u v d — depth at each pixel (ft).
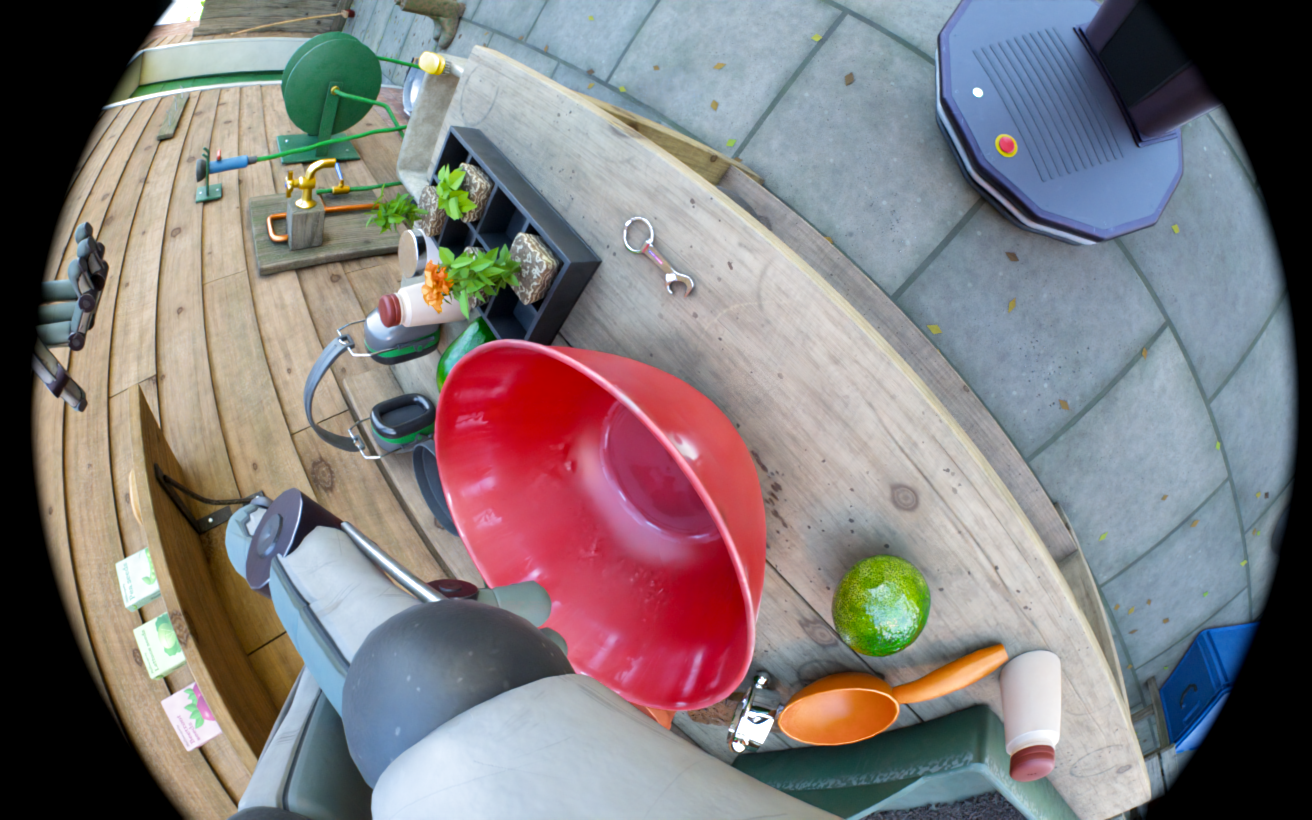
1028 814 0.551
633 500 1.336
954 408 2.466
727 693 0.671
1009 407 2.803
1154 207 1.155
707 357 1.053
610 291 1.154
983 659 0.766
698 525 1.219
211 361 1.558
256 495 1.408
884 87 2.531
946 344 3.000
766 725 1.076
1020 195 1.755
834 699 1.118
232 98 2.885
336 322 2.332
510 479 1.207
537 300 1.146
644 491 1.298
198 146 2.119
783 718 1.090
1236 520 1.232
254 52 4.906
